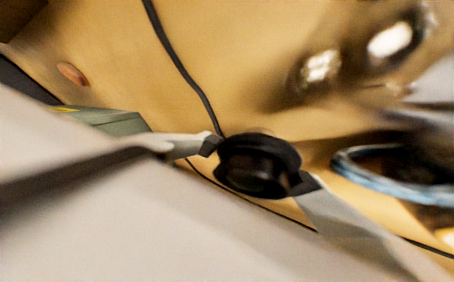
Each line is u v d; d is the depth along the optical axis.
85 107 0.183
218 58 0.056
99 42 0.081
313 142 0.069
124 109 0.150
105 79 0.115
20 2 0.075
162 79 0.082
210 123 0.096
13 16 0.090
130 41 0.070
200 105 0.086
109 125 0.113
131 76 0.094
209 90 0.072
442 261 0.103
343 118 0.053
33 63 0.164
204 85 0.071
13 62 0.200
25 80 0.210
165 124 0.132
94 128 0.103
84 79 0.129
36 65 0.165
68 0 0.067
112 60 0.090
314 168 0.084
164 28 0.056
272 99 0.060
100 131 0.108
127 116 0.125
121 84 0.109
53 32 0.094
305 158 0.081
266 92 0.059
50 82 0.196
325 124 0.058
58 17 0.080
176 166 0.252
